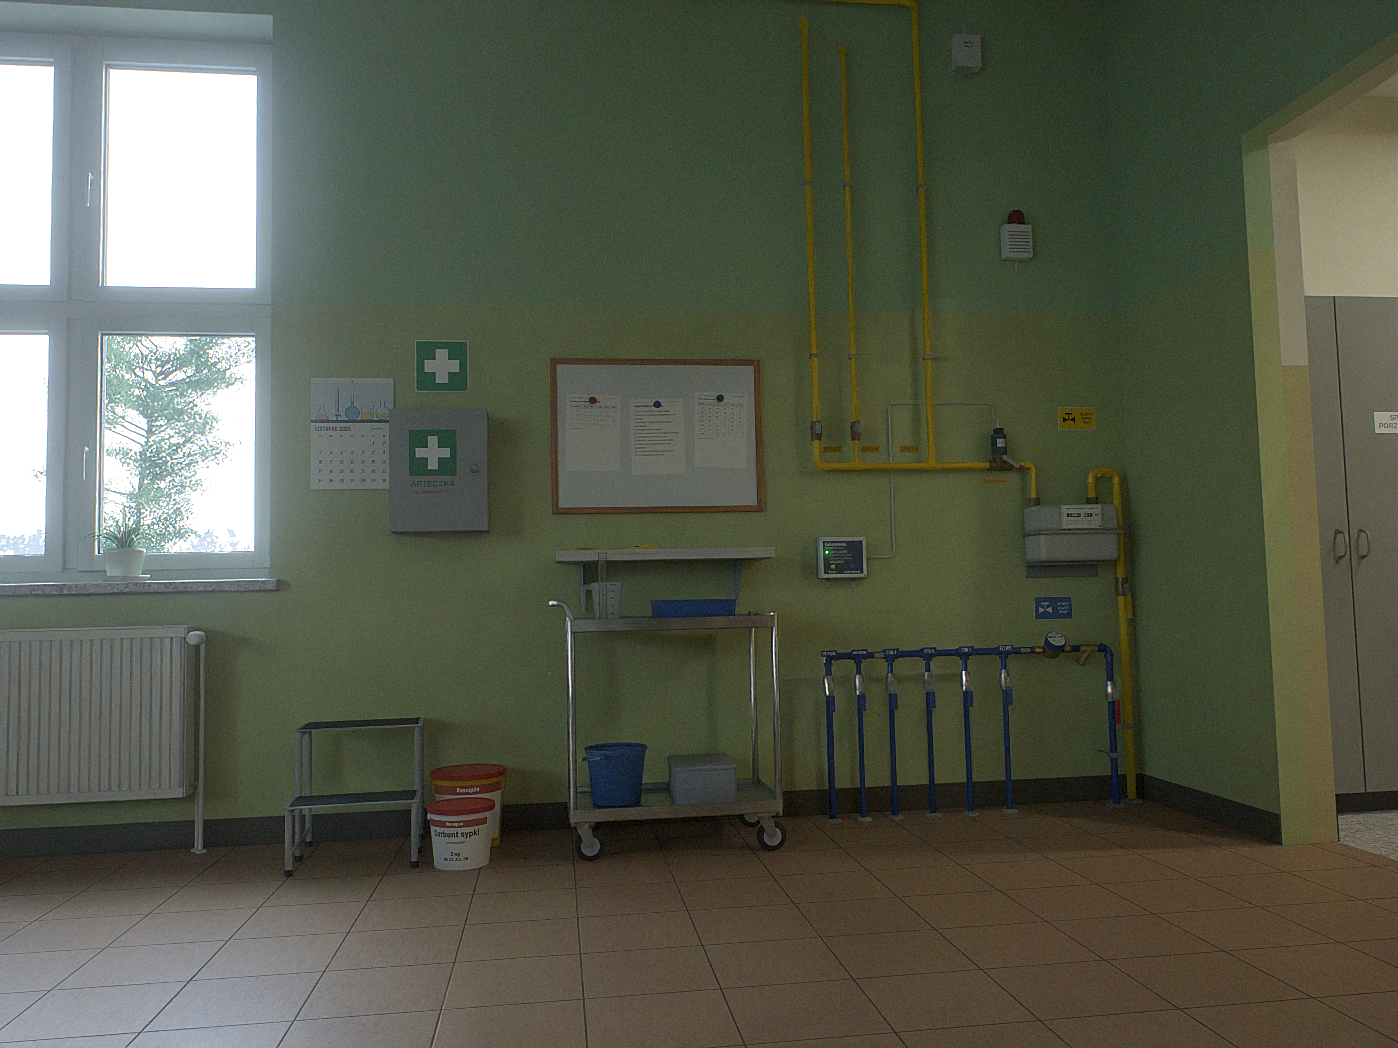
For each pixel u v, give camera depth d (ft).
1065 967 8.018
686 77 14.169
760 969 8.126
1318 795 11.682
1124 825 12.719
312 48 13.516
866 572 13.825
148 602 12.783
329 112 13.489
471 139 13.714
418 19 13.729
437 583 13.263
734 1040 6.843
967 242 14.553
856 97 14.480
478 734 13.203
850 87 14.478
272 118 13.386
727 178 14.148
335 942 9.008
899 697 13.973
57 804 12.489
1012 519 14.361
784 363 14.077
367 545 13.180
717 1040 6.849
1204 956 8.186
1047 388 14.564
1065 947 8.463
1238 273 12.201
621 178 13.950
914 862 11.215
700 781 11.978
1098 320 14.738
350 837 12.889
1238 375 12.225
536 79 13.887
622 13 14.110
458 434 12.936
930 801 13.499
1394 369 13.465
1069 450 14.544
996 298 14.554
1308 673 11.768
